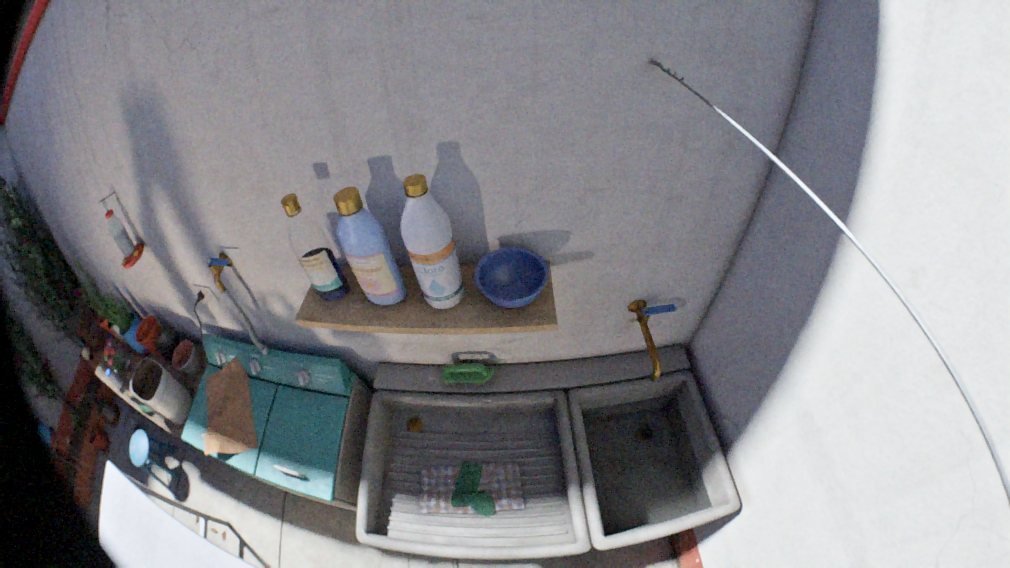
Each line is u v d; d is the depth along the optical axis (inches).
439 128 20.35
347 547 28.81
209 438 16.65
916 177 12.54
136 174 14.12
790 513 17.44
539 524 23.84
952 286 9.78
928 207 11.76
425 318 22.29
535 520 24.35
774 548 17.19
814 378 19.74
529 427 35.07
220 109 15.22
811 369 20.25
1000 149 6.88
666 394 39.67
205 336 26.24
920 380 10.61
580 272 30.02
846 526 11.25
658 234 28.77
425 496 24.62
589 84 20.31
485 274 24.84
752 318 28.86
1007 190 6.60
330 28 15.06
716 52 20.01
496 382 35.61
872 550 7.80
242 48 13.61
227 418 21.04
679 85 21.13
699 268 32.62
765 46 20.02
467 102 19.71
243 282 24.86
